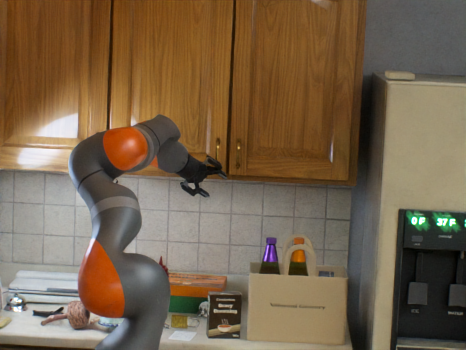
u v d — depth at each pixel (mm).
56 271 4456
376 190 3803
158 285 3244
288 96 4037
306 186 4384
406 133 3577
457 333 3749
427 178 3590
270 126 4052
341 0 3988
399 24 4307
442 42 4306
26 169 4133
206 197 4408
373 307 3685
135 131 3491
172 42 4036
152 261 3273
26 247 4466
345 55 4009
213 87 4045
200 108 4060
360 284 4346
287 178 4089
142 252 4445
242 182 4395
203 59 4040
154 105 4064
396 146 3583
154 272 3246
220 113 4054
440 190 3592
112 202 3353
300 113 4042
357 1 3985
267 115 4048
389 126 3578
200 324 4064
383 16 4306
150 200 4421
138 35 4043
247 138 4060
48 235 4457
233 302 3886
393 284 3633
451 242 3603
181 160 3908
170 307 4211
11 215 4455
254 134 4063
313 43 4011
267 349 3822
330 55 4018
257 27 4021
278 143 4057
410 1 4295
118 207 3344
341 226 4395
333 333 3879
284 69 4027
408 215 3600
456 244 3603
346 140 4042
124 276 3207
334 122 4038
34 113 4089
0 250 4473
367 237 4105
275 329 3881
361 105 4348
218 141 4044
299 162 4060
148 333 3253
